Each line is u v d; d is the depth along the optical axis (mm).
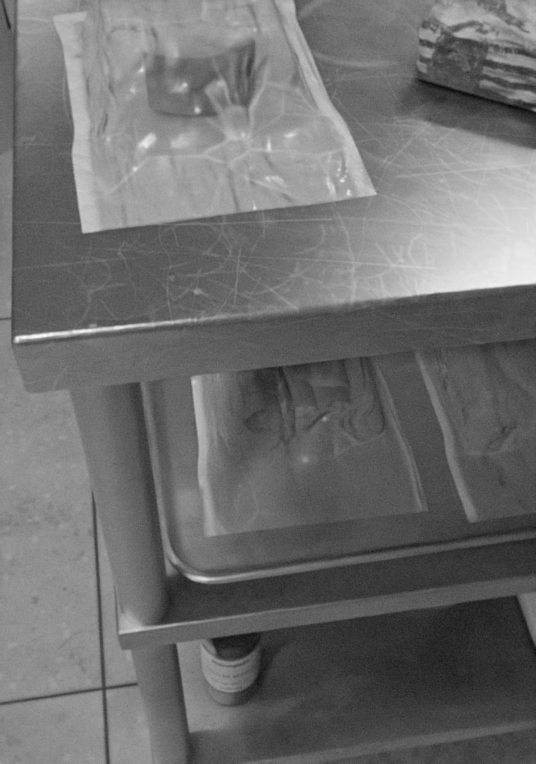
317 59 570
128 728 1179
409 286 454
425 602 743
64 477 1404
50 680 1214
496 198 494
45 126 525
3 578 1302
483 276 459
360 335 462
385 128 529
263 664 1055
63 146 514
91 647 1243
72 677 1217
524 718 1023
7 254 1693
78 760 1153
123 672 1223
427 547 728
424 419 830
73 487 1394
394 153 516
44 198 488
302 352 465
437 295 451
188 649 1065
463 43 525
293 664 1056
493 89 540
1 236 1721
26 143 515
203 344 449
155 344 443
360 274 458
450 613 1097
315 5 607
